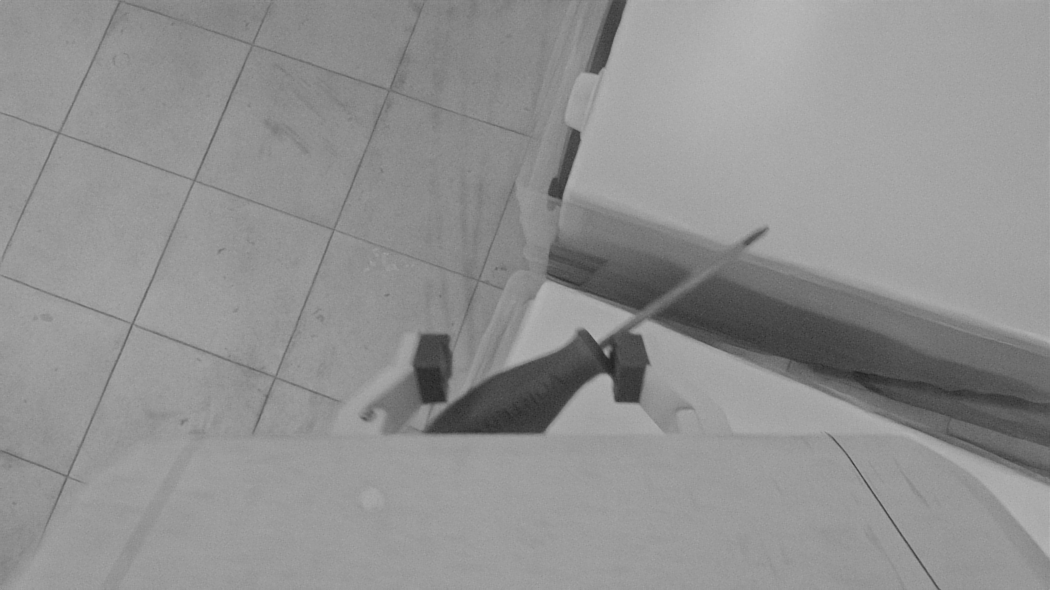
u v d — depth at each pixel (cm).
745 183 34.9
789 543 9.2
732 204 34.8
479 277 120.7
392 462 10.6
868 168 34.9
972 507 9.6
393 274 120.7
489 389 15.0
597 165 35.3
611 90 35.8
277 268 121.5
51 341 120.7
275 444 11.1
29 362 120.2
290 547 9.2
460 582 8.7
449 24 127.3
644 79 35.9
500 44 126.4
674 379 13.8
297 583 8.7
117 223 123.4
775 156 35.1
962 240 34.2
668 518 9.6
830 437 11.3
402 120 124.8
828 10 36.1
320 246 121.8
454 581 8.7
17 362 120.3
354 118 125.1
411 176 123.2
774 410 33.7
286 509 9.8
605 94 35.8
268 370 118.9
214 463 10.6
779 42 36.0
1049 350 34.1
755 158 35.1
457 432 14.5
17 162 125.7
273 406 118.0
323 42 127.4
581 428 33.9
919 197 34.6
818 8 36.2
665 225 35.2
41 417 118.8
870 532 9.4
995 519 9.3
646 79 35.9
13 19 129.8
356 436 11.3
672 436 11.3
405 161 123.7
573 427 33.9
